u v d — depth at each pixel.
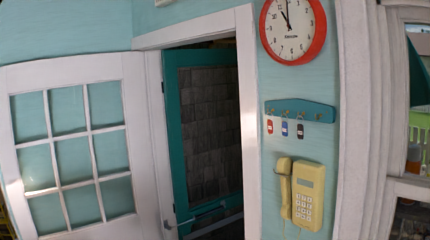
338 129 0.811
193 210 2.131
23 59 1.432
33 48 1.461
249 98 1.057
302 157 0.928
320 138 0.864
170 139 1.955
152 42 1.578
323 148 0.860
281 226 1.039
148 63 1.851
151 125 1.895
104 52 1.726
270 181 1.055
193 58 2.002
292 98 0.927
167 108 1.920
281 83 0.953
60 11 1.526
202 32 1.215
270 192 1.063
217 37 1.327
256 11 0.986
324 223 0.885
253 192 1.111
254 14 0.993
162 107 1.940
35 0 1.412
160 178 1.980
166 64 1.884
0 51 1.322
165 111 1.941
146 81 1.851
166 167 1.999
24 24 1.398
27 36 1.425
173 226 1.992
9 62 1.376
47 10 1.475
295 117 0.910
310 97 0.872
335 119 0.814
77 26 1.604
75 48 1.617
